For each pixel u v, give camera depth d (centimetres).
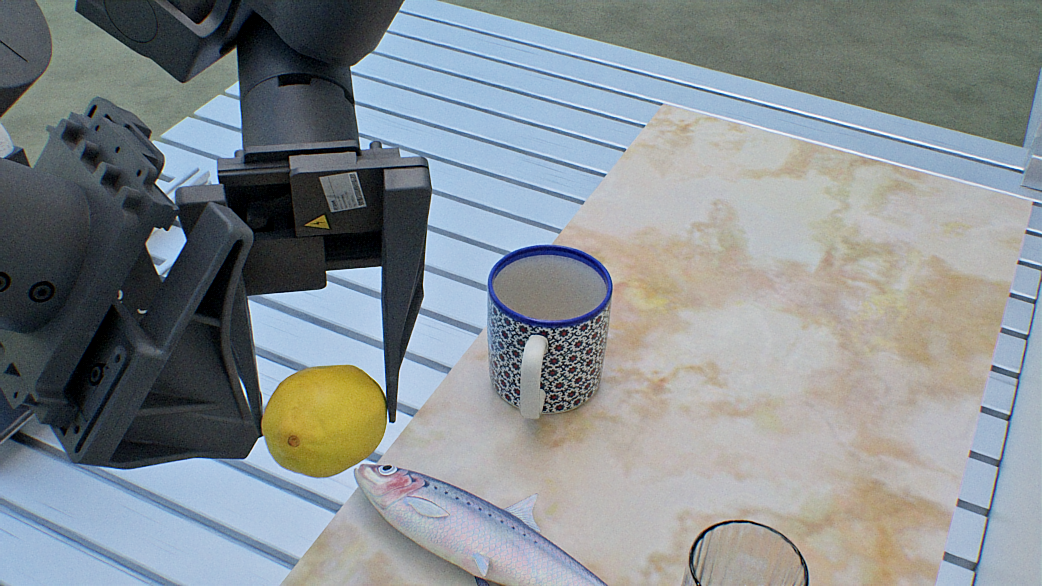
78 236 37.2
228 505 75.7
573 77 121.9
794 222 102.2
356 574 71.6
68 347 37.3
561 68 123.3
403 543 73.6
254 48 55.0
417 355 87.7
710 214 102.8
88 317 37.2
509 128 113.5
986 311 93.2
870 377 86.8
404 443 80.3
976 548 74.5
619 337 89.6
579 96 118.7
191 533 73.8
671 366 87.1
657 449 80.5
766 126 115.0
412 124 113.6
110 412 37.2
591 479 78.2
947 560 74.8
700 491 77.6
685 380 86.0
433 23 130.8
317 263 54.3
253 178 48.7
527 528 71.6
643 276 95.6
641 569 72.5
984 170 109.8
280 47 54.4
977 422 83.4
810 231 101.2
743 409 83.8
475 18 132.0
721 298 93.6
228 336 39.7
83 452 37.5
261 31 55.3
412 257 50.6
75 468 78.0
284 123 52.0
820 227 101.7
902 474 79.3
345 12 50.2
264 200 51.7
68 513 74.8
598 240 99.3
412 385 84.9
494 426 81.8
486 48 126.4
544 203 103.6
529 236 99.6
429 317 92.4
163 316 37.7
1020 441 74.3
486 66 123.2
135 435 40.6
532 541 70.5
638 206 103.5
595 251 98.1
